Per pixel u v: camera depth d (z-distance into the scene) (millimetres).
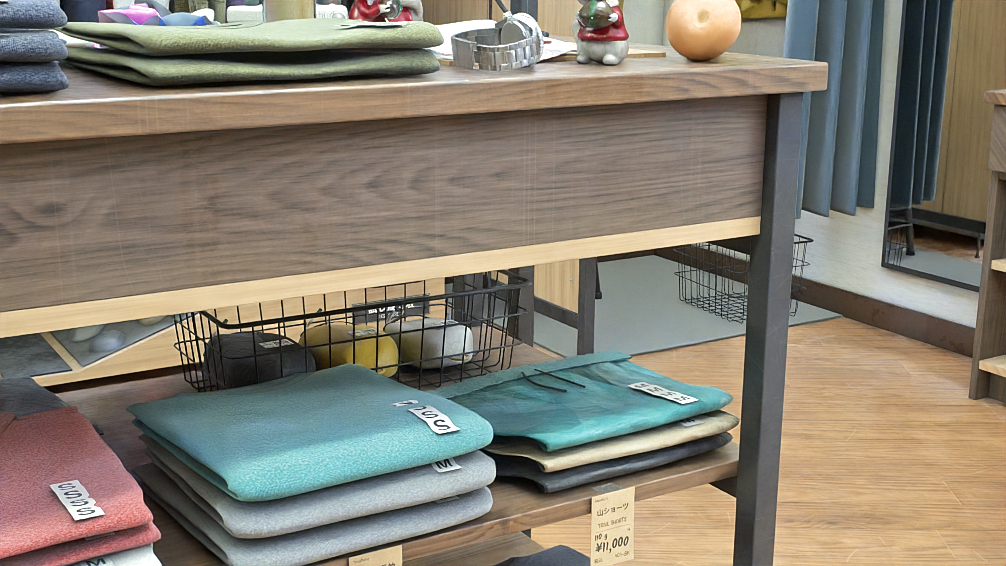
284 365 1454
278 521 1046
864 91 3026
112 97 872
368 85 965
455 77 1028
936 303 3072
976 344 2686
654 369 2895
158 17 1244
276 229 982
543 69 1105
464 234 1069
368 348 1516
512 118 1069
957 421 2584
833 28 2994
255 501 1040
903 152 3068
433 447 1118
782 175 1219
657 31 3808
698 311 3343
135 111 877
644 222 1165
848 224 3282
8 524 983
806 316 3304
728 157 1200
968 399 2712
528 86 1035
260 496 1034
